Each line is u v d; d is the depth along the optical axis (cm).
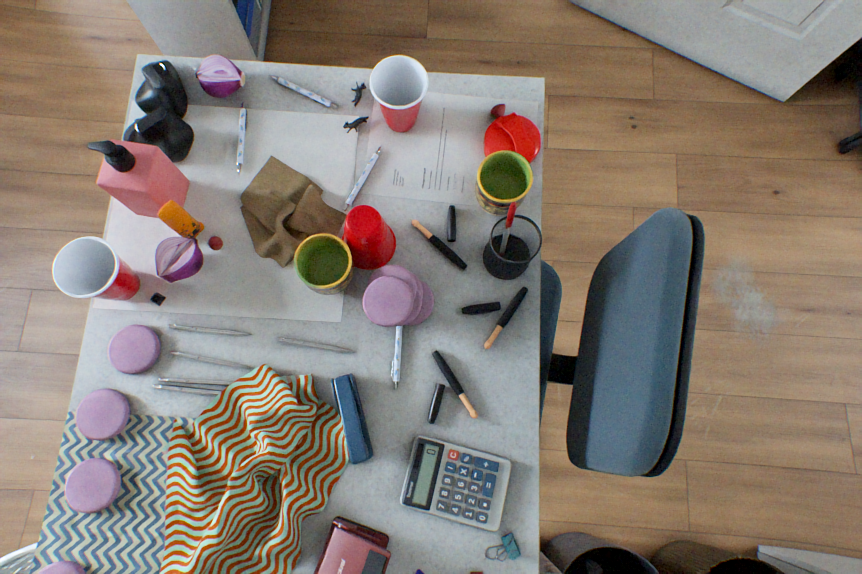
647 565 128.9
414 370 92.3
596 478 158.8
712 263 172.7
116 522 87.2
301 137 101.7
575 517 156.5
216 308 94.7
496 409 90.9
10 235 175.1
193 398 91.4
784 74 175.1
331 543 82.1
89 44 189.9
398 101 101.7
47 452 160.7
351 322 94.1
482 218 98.3
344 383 88.1
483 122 102.3
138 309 94.7
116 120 183.8
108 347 92.2
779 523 156.2
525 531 86.8
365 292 87.5
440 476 87.4
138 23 191.8
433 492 86.8
